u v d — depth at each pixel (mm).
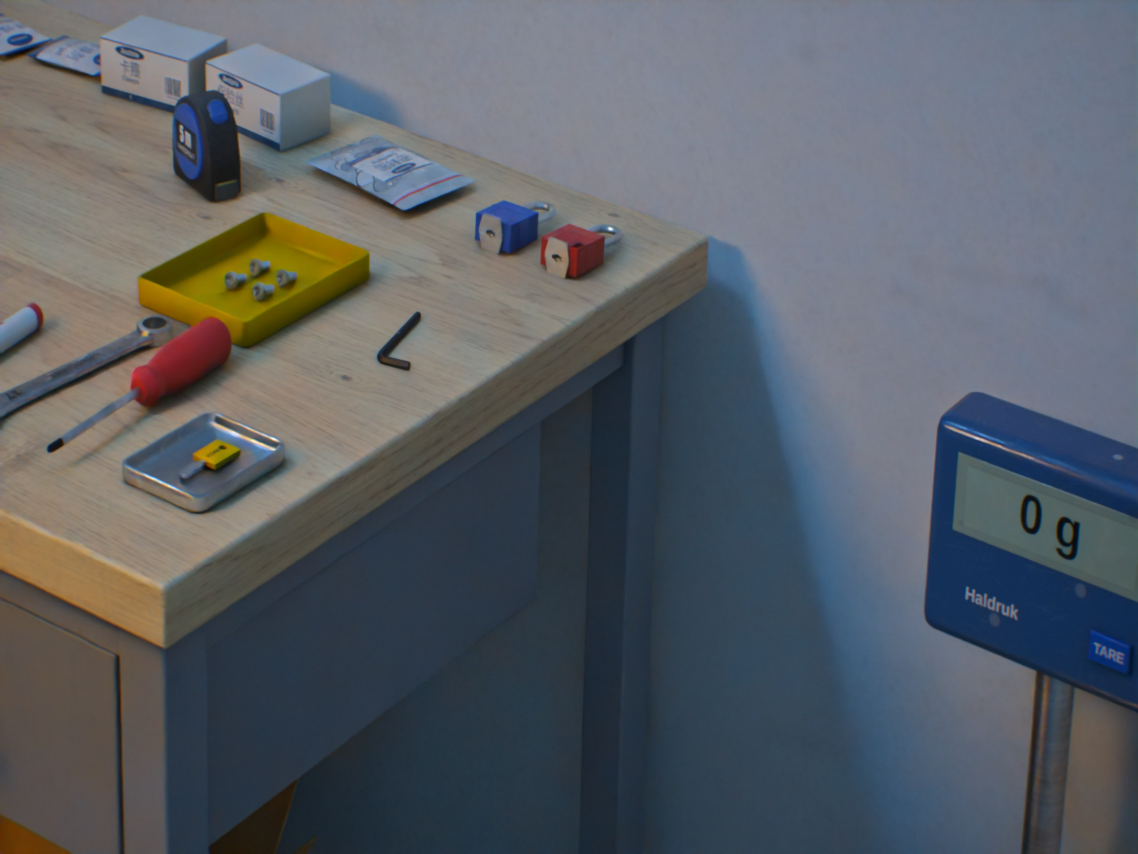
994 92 2343
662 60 2528
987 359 2411
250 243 2445
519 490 2470
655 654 2706
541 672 2797
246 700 2205
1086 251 2331
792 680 2618
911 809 2576
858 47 2407
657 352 2528
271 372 2254
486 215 2454
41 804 2187
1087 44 2284
